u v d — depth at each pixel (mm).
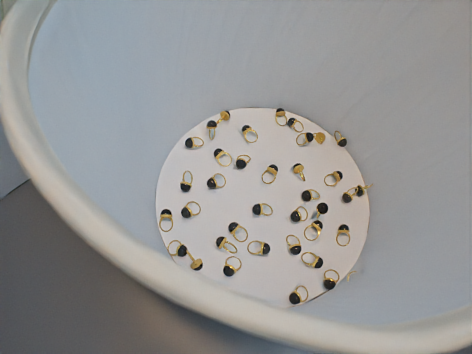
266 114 460
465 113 236
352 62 352
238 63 395
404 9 266
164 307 324
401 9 269
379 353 60
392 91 328
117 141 269
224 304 62
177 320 318
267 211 384
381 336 63
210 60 374
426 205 265
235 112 458
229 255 353
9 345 281
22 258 333
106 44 229
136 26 260
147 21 269
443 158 261
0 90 85
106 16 218
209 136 419
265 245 347
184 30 316
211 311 63
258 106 466
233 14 331
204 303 62
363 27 312
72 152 147
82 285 326
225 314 62
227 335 314
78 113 185
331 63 372
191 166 408
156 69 321
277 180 406
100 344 297
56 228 357
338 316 148
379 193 376
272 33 360
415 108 303
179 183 395
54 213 366
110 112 252
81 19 189
